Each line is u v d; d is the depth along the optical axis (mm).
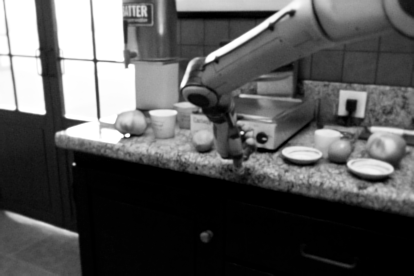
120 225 1284
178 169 1089
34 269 2123
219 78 707
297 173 952
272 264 1052
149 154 1123
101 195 1299
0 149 2607
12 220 2640
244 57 646
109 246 1332
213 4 1548
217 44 1568
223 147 894
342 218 1263
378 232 904
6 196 2709
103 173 1259
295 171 965
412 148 1145
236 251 1095
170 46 1384
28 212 2622
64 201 2430
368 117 1361
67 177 2368
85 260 1400
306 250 993
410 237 880
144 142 1189
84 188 1315
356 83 1367
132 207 1241
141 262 1280
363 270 941
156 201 1186
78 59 2121
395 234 893
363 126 1377
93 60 2075
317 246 981
